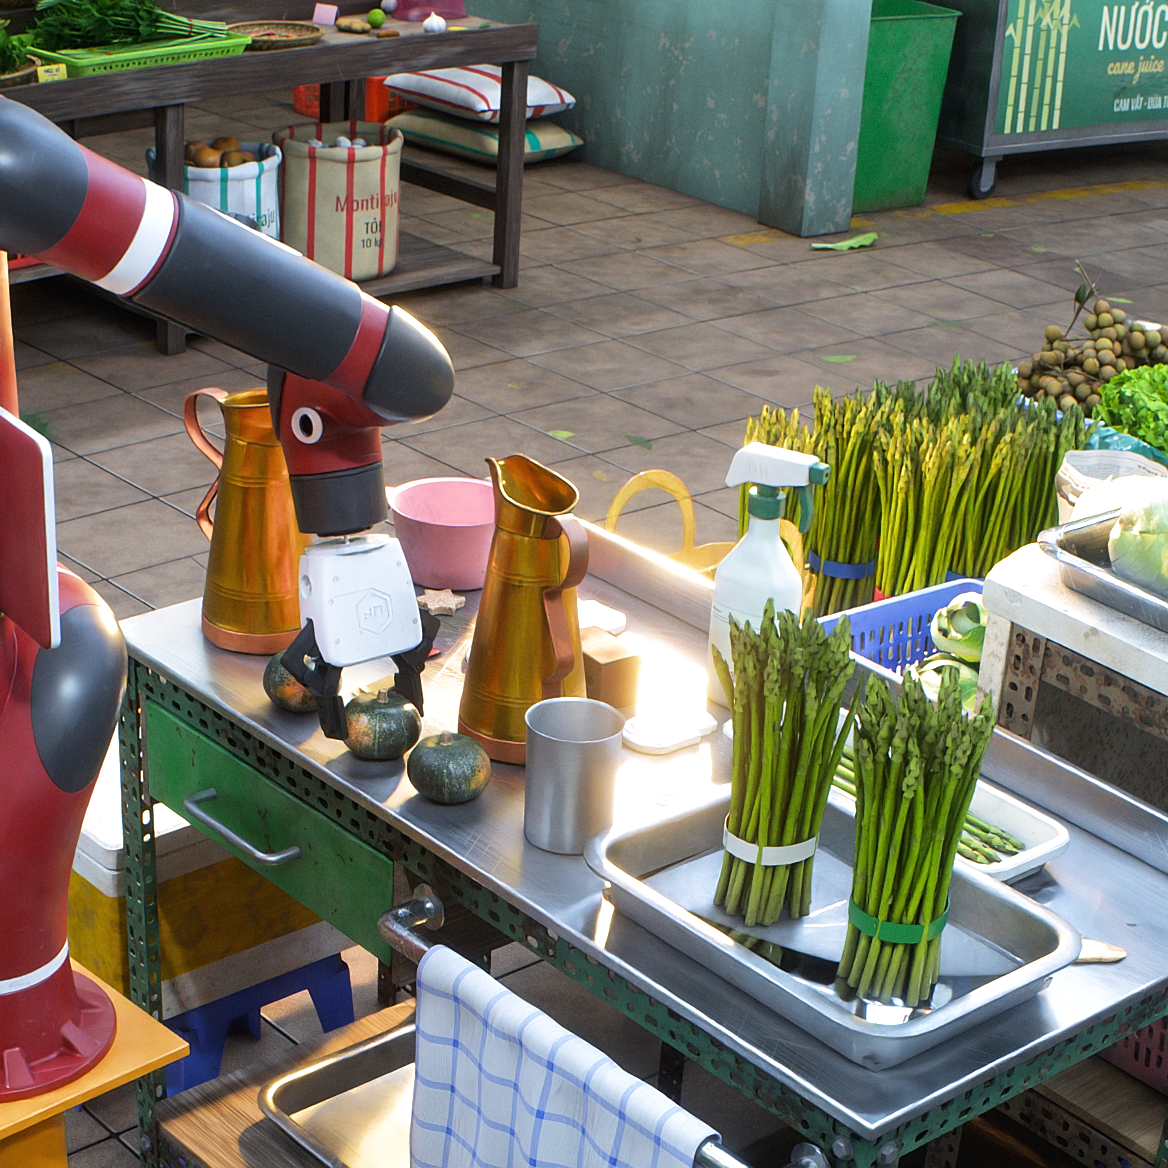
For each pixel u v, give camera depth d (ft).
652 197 22.645
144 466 15.838
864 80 21.675
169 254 5.581
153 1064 6.577
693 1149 5.820
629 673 7.274
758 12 21.179
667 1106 5.909
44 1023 6.435
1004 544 10.457
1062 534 7.068
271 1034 10.364
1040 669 7.040
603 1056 6.077
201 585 14.227
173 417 16.667
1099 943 6.324
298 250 18.704
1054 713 7.461
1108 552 7.223
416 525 7.828
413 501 8.101
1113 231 23.025
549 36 23.406
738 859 6.228
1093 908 6.508
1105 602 6.947
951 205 23.285
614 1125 6.037
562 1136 6.248
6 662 5.911
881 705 5.776
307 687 6.818
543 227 21.446
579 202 22.301
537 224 21.526
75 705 5.977
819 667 5.946
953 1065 5.838
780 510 6.997
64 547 14.635
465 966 6.374
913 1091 5.737
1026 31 22.399
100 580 14.239
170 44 16.633
